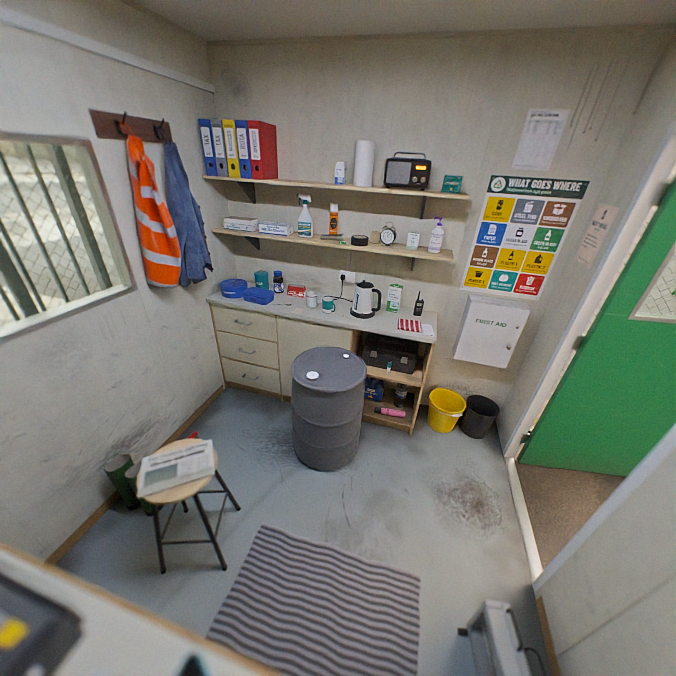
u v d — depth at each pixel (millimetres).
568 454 2037
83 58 1213
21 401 1229
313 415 1737
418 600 1430
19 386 1213
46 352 1283
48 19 1090
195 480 1254
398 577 1508
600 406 1805
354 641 1299
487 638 1276
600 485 2028
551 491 1971
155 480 1237
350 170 1893
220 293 2284
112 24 1290
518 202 1722
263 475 1965
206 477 1271
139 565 1503
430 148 1720
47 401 1322
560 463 2089
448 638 1327
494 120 1579
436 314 2154
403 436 2310
